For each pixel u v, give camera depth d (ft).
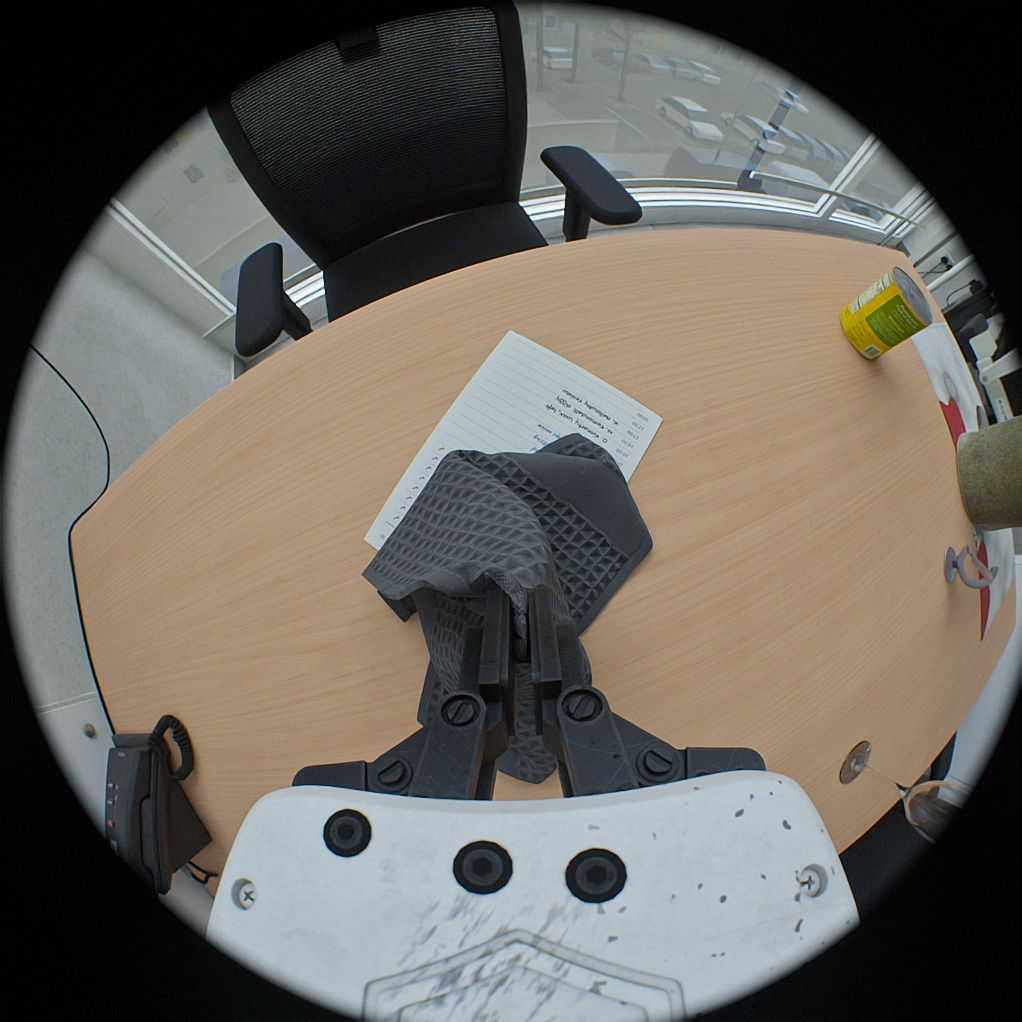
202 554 0.836
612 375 0.868
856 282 0.920
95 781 0.527
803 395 0.865
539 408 0.857
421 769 0.191
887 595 0.807
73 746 0.506
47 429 0.824
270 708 0.796
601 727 0.217
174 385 2.190
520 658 0.366
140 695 0.788
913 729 0.750
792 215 3.422
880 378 0.876
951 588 0.799
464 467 0.713
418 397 0.866
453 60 0.801
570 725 0.221
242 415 0.871
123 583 0.828
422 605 0.735
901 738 0.750
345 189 1.397
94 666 0.793
